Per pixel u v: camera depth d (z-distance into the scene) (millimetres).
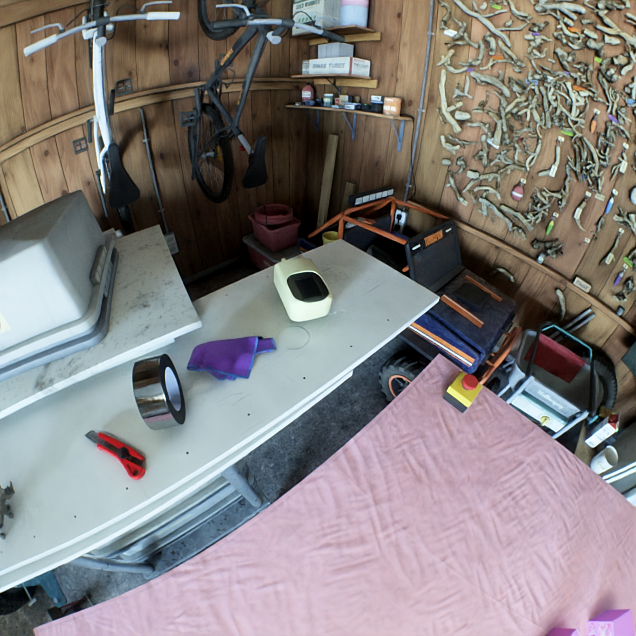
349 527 448
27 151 936
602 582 231
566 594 253
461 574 361
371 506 479
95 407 449
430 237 1391
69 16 552
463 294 1374
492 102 1168
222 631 274
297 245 2415
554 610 234
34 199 1141
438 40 1142
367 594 350
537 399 1092
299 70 1897
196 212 2105
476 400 658
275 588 355
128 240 833
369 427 609
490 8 780
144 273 690
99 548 473
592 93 700
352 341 617
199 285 2406
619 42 377
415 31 1193
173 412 396
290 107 2083
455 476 517
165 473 383
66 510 289
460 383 635
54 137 1036
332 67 1558
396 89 1550
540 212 1254
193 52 1312
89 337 485
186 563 367
